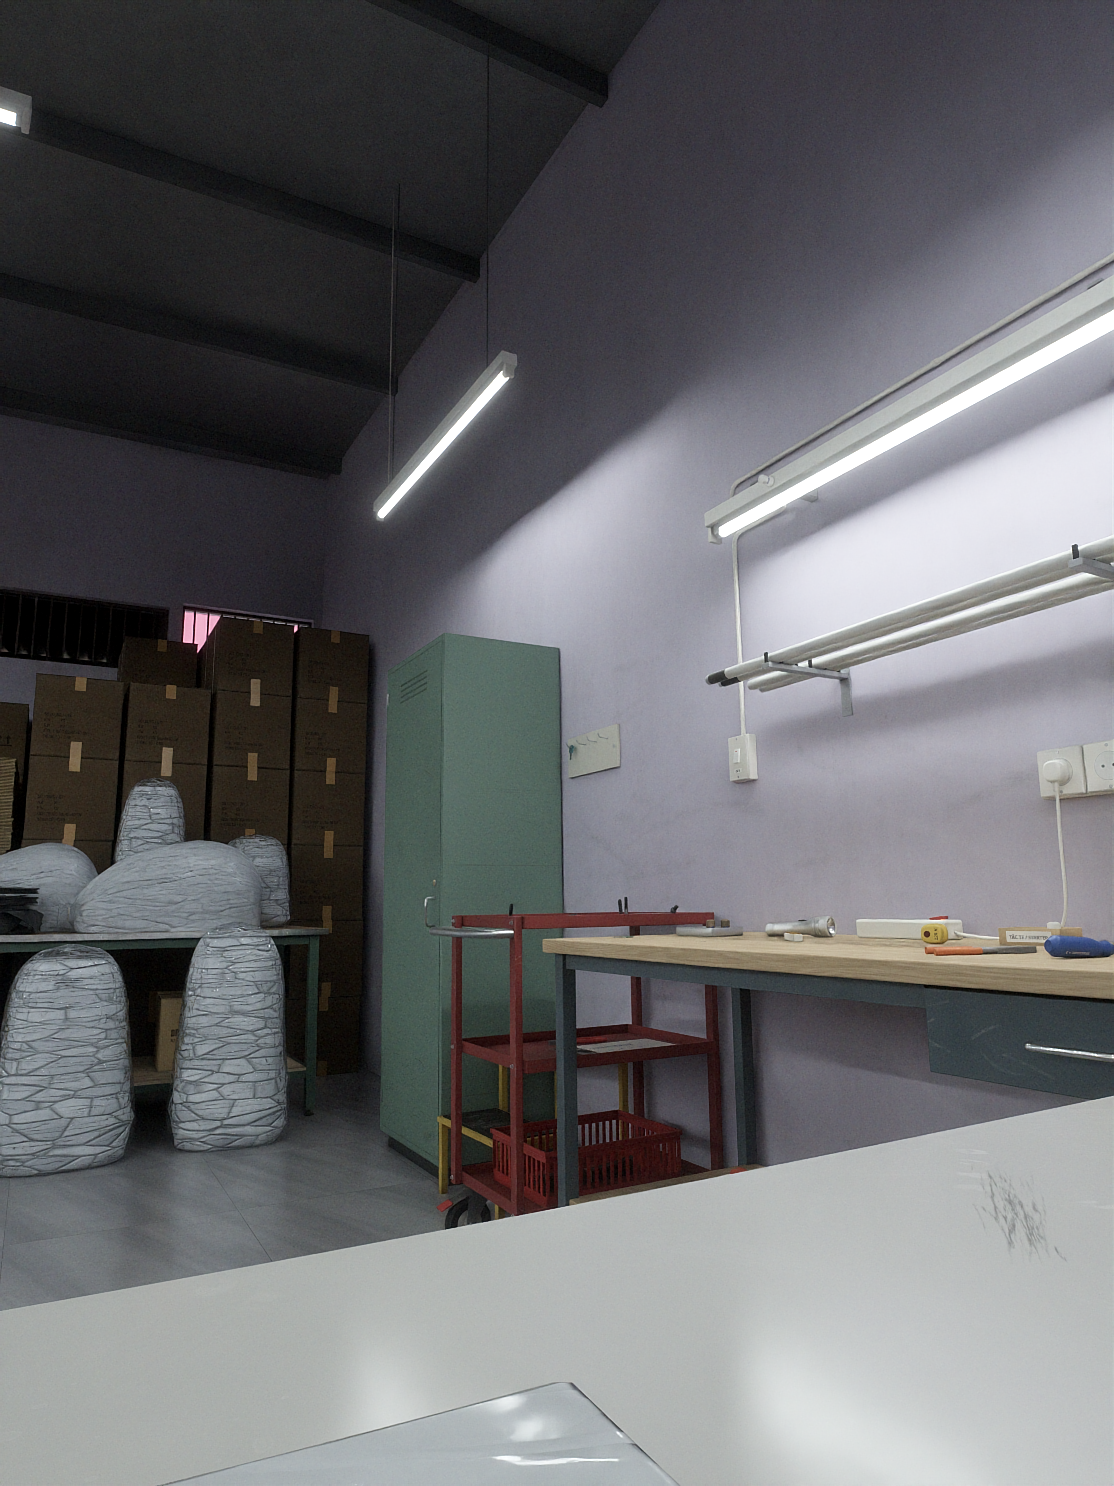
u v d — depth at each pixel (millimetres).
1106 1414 150
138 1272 2238
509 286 4075
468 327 4472
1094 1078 1030
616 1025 2765
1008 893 1771
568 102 3533
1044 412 1774
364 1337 183
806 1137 2181
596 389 3323
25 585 5644
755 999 2370
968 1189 269
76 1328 187
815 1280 207
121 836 4136
